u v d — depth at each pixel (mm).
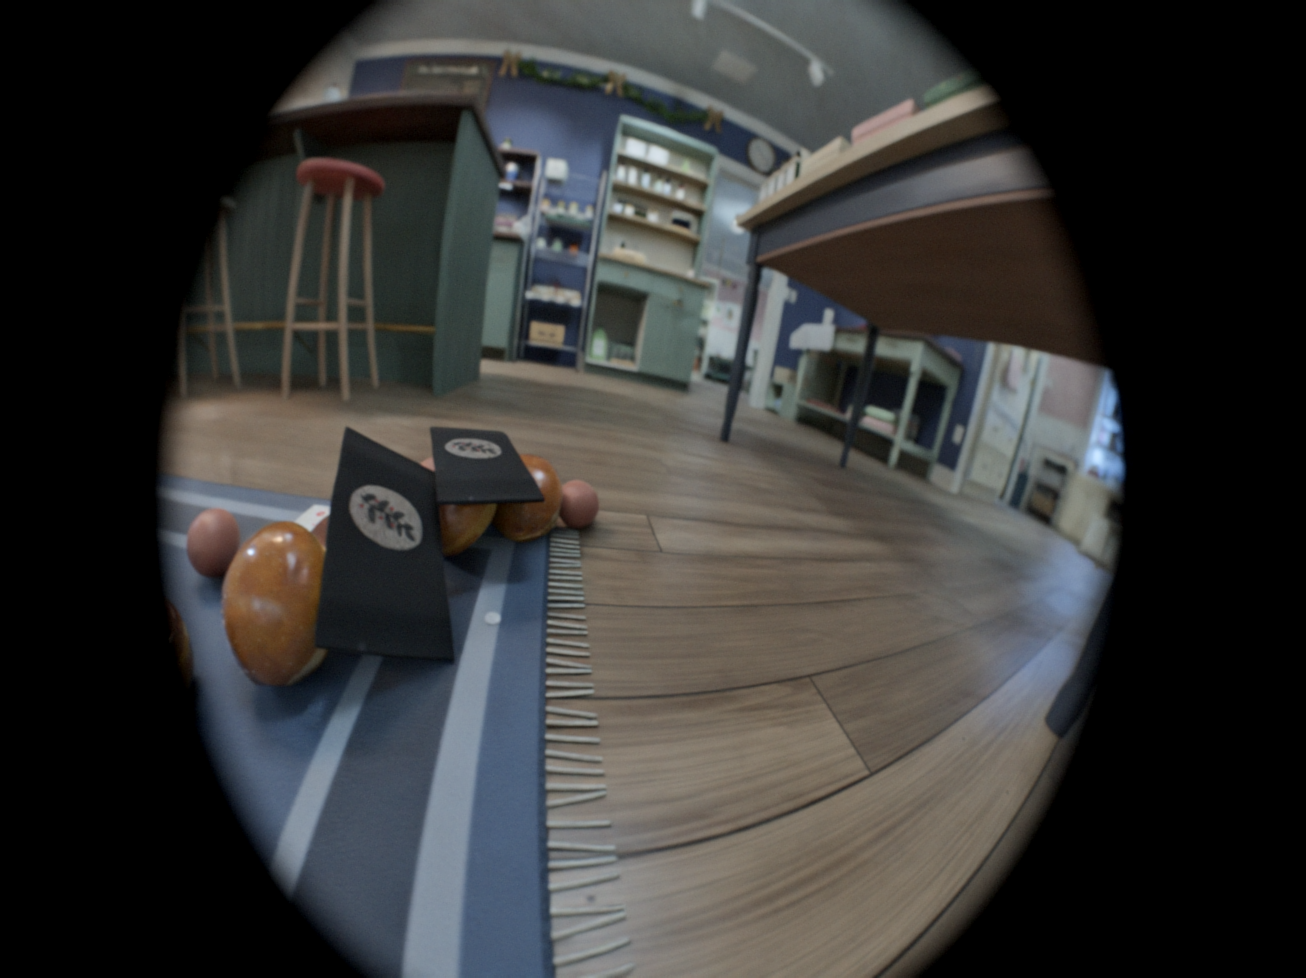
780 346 3546
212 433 425
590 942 110
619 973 99
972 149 312
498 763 181
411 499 275
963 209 362
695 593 402
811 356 3441
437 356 1022
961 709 263
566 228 2747
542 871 134
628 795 186
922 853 144
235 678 137
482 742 190
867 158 516
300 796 110
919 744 229
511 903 116
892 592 488
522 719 214
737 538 562
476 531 336
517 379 1752
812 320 3513
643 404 1762
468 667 238
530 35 1870
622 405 1584
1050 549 1297
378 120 726
